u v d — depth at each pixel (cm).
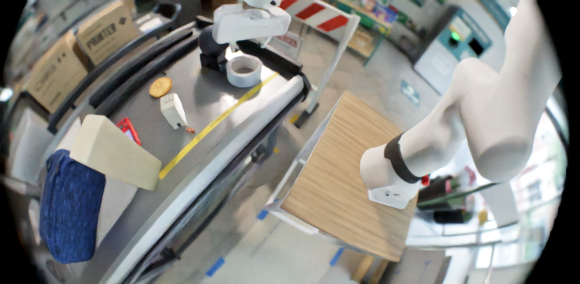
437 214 71.3
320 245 99.3
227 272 79.7
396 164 28.3
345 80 188.9
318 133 77.2
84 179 17.0
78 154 10.2
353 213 33.9
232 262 84.4
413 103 203.9
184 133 36.6
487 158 8.1
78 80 31.3
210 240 89.4
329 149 41.1
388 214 34.6
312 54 203.3
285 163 126.7
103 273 12.3
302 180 36.2
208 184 35.0
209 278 74.4
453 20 131.8
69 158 13.4
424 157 22.0
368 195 36.2
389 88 204.6
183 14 161.5
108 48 39.4
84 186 16.7
